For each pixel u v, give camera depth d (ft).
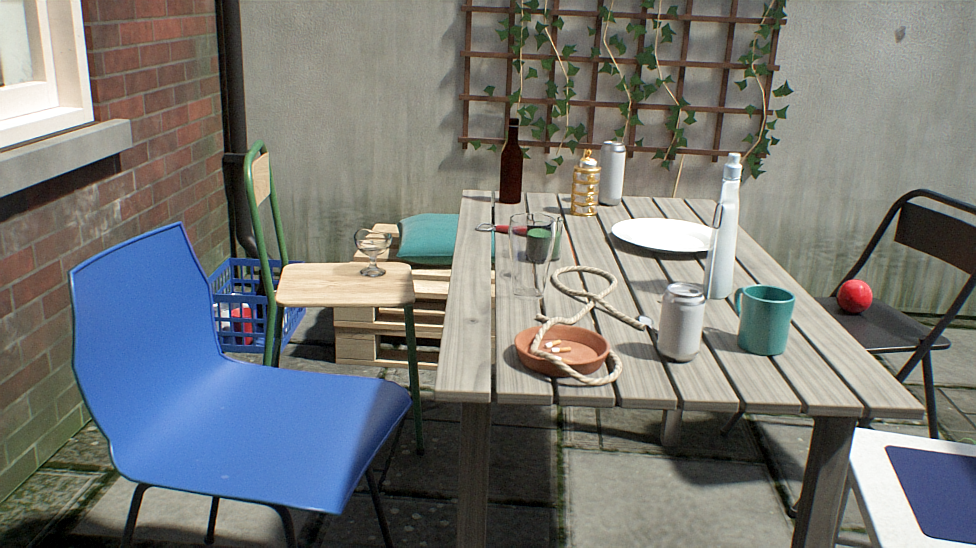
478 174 11.586
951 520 4.590
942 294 11.621
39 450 7.374
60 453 7.611
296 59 11.273
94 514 6.780
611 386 4.064
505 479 7.488
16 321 6.933
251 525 6.722
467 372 4.145
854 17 10.561
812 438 4.531
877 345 6.897
